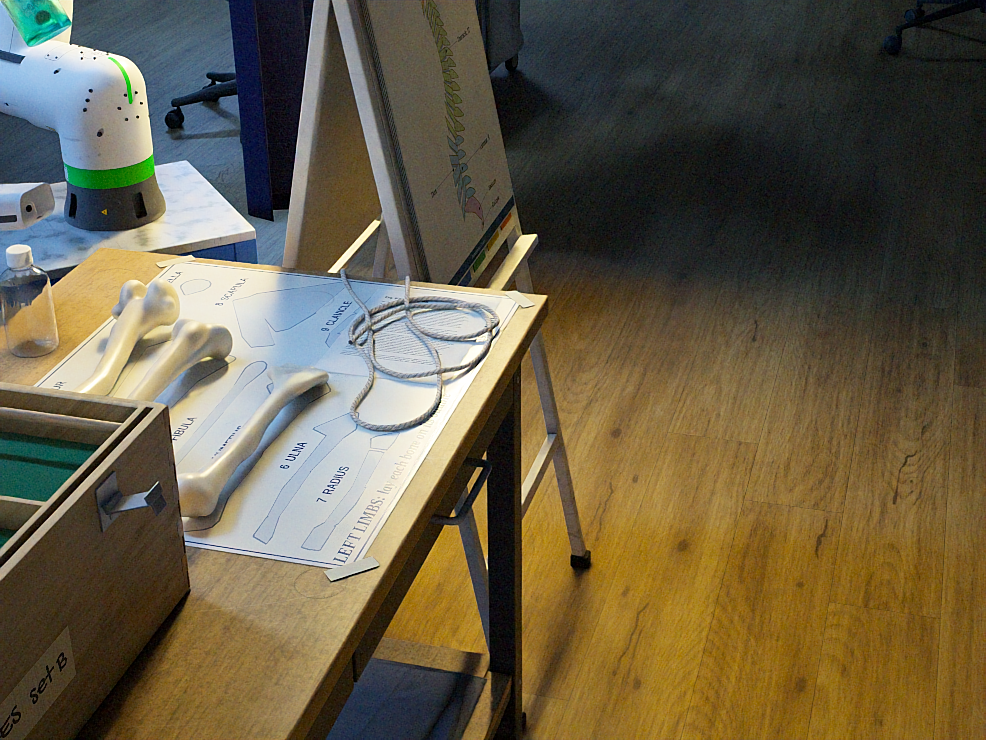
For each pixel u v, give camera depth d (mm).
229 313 2051
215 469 1634
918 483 3171
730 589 2862
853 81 5467
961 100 5273
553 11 6306
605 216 4421
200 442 1760
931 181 4626
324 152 2279
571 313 3877
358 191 2514
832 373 3586
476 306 2036
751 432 3357
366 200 2576
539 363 2752
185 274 2160
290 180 3303
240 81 3168
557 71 5608
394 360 1927
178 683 1393
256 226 4387
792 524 3046
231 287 2121
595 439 3339
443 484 1699
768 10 6281
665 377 3579
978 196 4519
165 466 1429
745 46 5850
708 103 5277
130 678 1400
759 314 3859
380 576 1533
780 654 2696
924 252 4176
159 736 1332
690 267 4109
